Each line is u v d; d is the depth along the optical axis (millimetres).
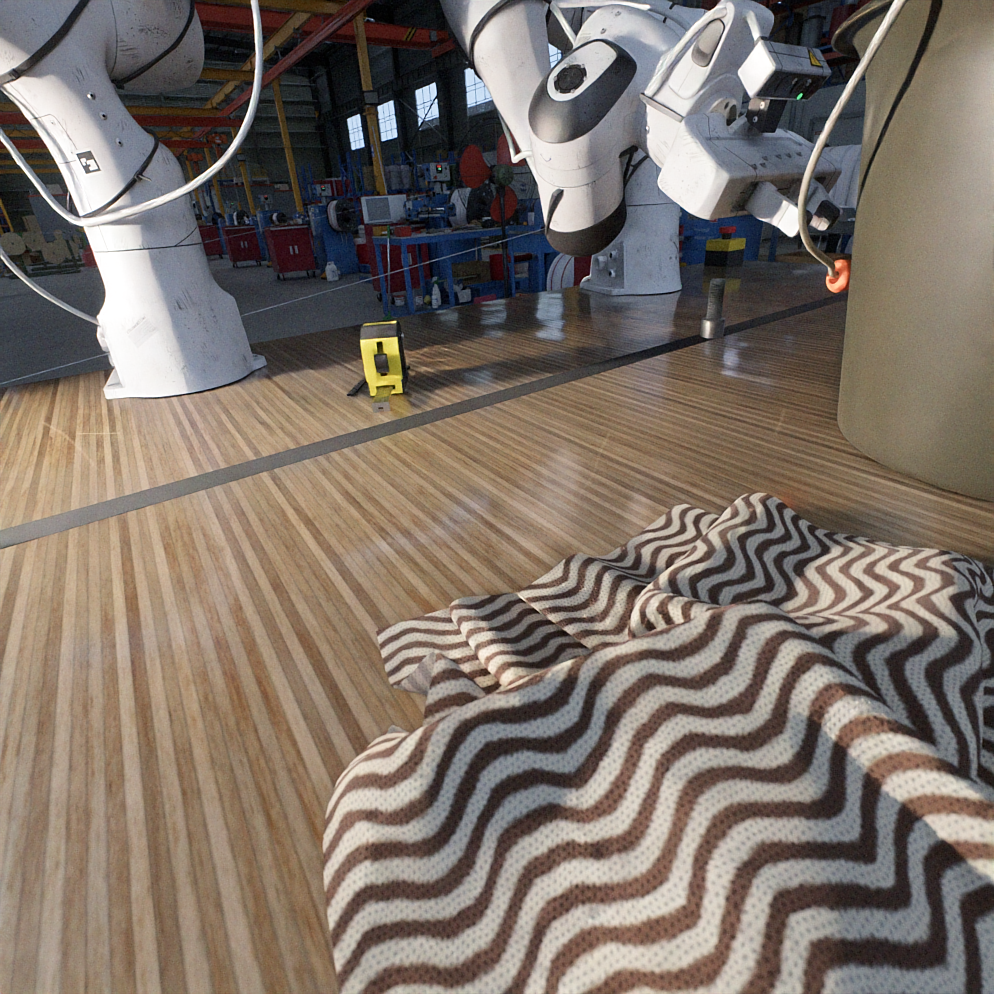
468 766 154
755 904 119
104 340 655
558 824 148
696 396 515
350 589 285
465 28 624
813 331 707
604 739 155
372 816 157
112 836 177
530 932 137
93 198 542
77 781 195
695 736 149
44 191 528
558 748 156
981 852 123
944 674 166
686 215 3923
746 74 435
